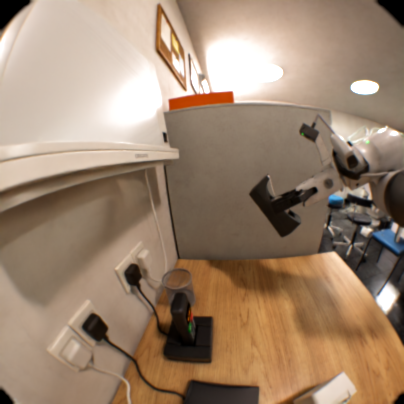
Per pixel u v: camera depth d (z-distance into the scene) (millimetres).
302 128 264
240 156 473
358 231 1774
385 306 550
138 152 205
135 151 197
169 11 384
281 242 552
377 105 1343
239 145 462
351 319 222
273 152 452
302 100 2423
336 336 202
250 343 261
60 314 121
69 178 113
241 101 2861
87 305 168
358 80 986
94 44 103
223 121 443
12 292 63
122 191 303
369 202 1002
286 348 226
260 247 571
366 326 177
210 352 225
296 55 1031
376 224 1760
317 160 432
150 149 242
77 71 96
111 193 268
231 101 444
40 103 66
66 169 92
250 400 129
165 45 423
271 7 427
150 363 220
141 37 265
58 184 100
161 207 507
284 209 326
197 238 595
